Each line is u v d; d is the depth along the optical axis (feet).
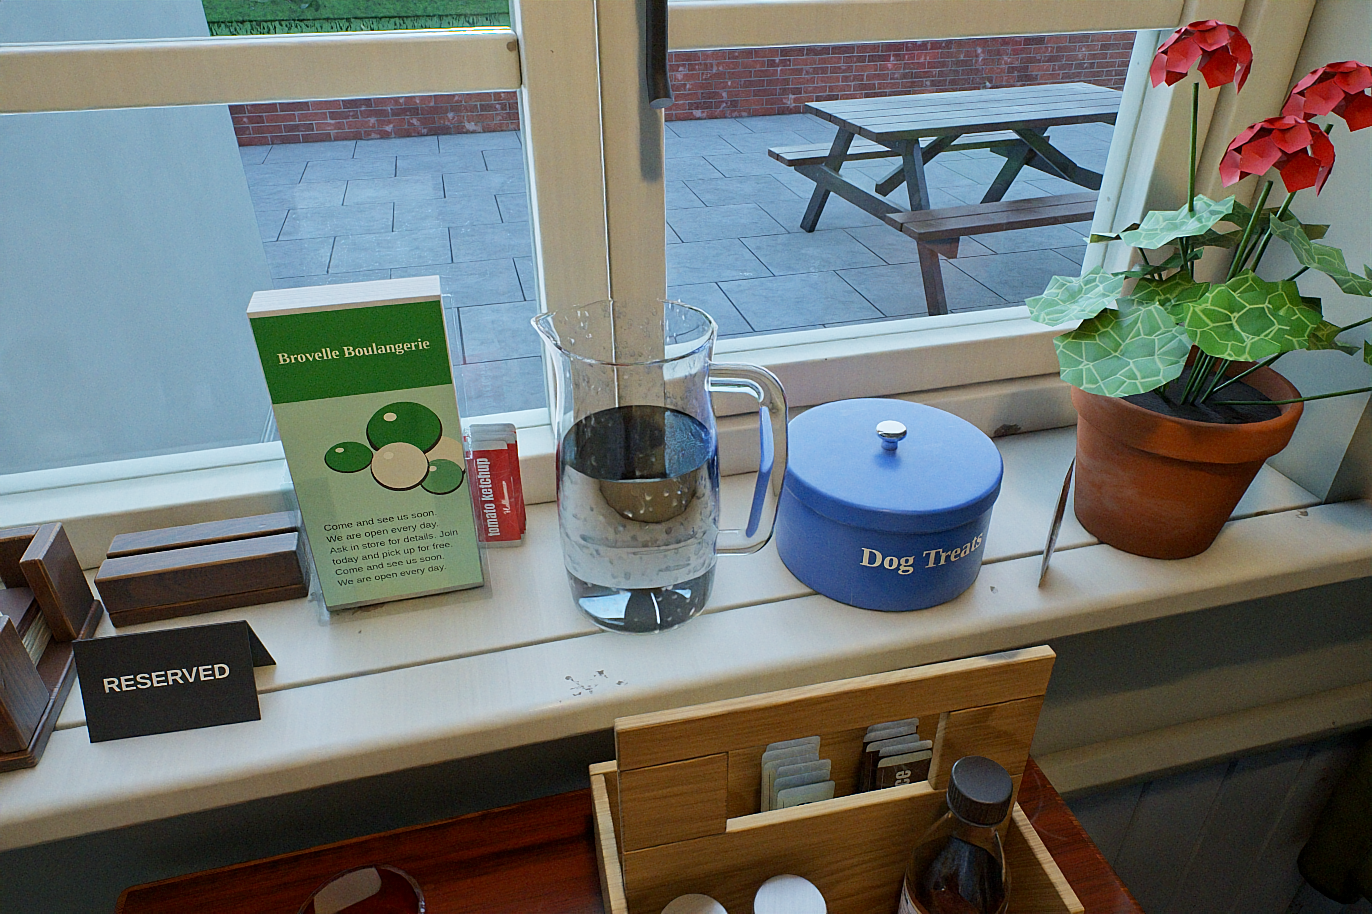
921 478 1.912
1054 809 1.966
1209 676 2.584
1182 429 1.870
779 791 1.632
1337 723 2.735
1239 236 2.031
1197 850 3.091
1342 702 2.744
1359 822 2.900
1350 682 2.790
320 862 1.869
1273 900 3.440
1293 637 2.591
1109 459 2.040
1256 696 2.698
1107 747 2.598
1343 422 2.237
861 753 1.855
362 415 1.752
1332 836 3.006
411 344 1.705
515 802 2.128
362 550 1.902
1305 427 2.341
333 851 1.890
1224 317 1.673
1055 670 2.392
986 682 1.423
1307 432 2.337
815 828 1.520
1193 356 2.202
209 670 1.684
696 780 1.393
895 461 1.966
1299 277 2.301
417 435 1.802
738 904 1.583
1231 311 1.674
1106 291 1.889
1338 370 2.231
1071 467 1.921
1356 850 2.944
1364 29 2.061
